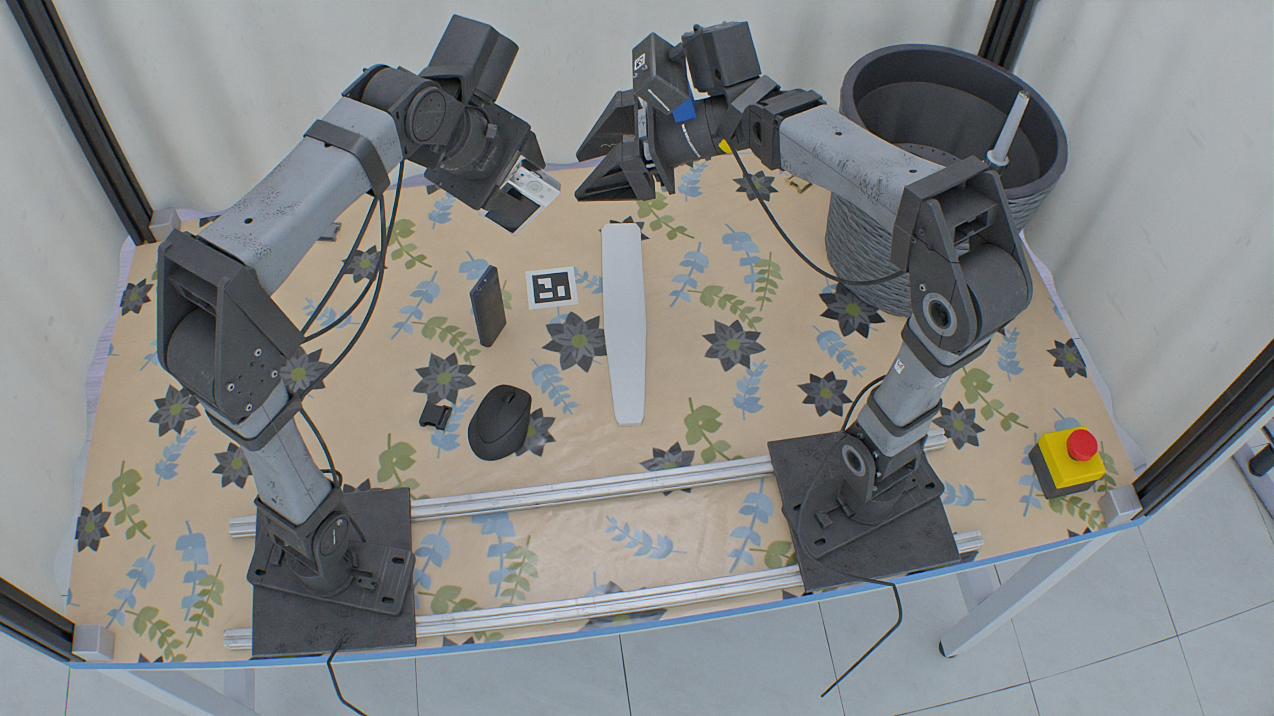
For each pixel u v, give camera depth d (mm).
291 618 847
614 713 1482
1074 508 974
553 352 1092
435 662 1524
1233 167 777
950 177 610
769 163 776
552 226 1219
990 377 1086
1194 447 842
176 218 1194
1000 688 1506
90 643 795
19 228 870
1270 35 680
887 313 1144
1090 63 1015
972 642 1455
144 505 939
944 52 1066
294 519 729
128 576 883
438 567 918
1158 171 908
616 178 885
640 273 1162
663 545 943
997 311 616
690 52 809
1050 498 979
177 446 990
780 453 985
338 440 1007
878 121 1135
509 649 1547
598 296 1147
